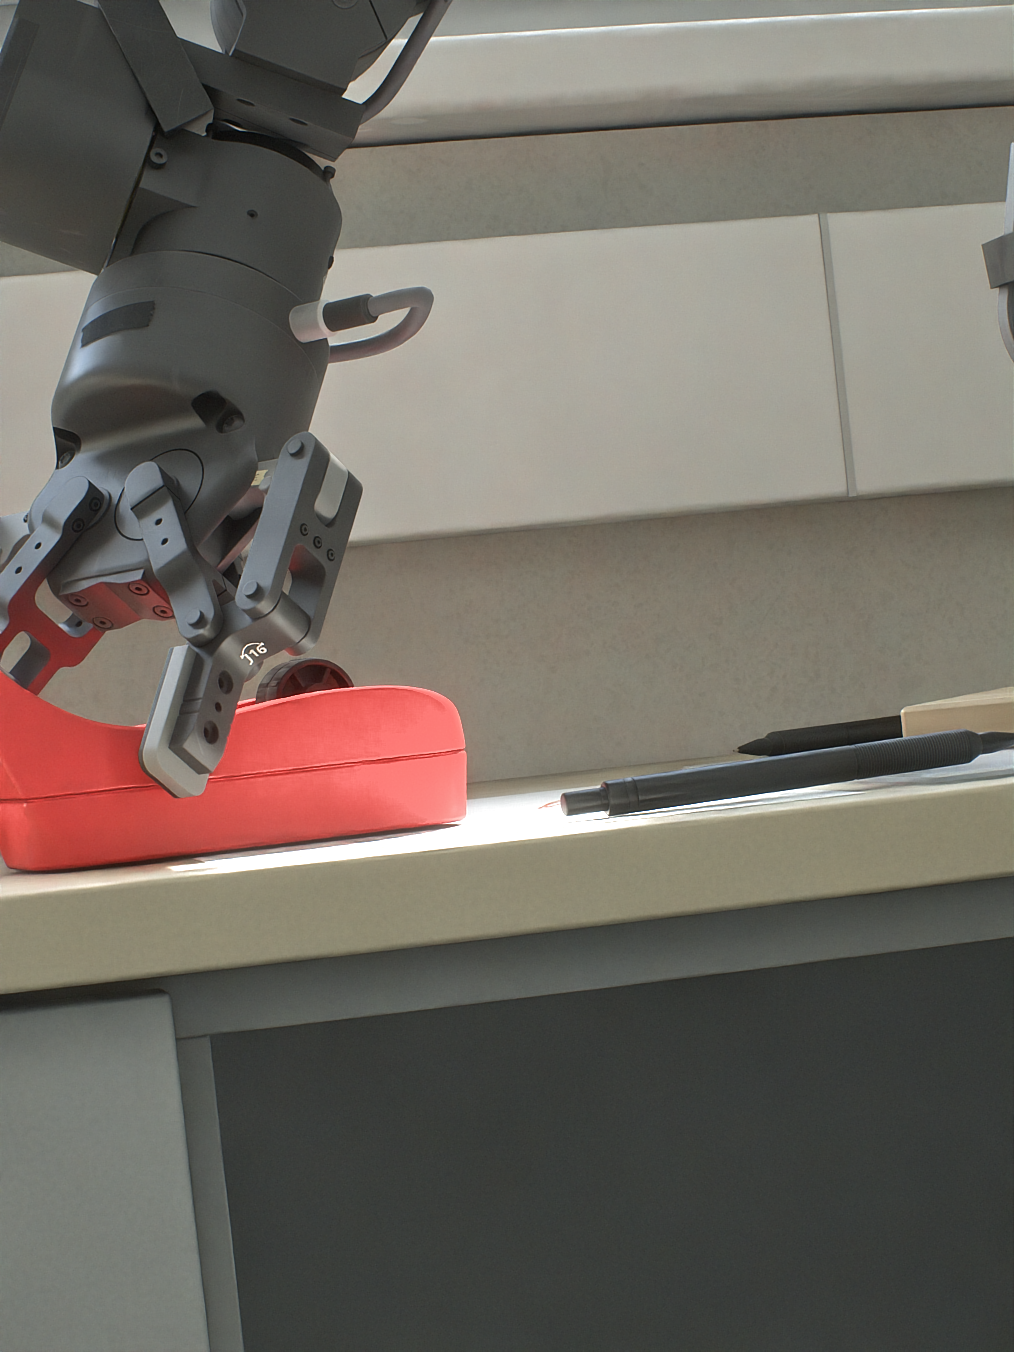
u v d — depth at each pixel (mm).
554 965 949
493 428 1336
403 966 941
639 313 1348
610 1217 1380
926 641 1422
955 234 1375
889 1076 1404
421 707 1008
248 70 1066
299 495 981
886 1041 1404
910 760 993
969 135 1429
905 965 1406
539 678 1390
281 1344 1353
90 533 1026
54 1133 903
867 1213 1401
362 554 1376
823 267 1363
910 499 1422
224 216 1053
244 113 1087
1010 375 1378
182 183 1059
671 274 1351
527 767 1388
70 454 1054
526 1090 1374
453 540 1383
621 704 1396
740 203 1409
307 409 1047
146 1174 908
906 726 1099
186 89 1056
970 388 1375
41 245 1068
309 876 906
